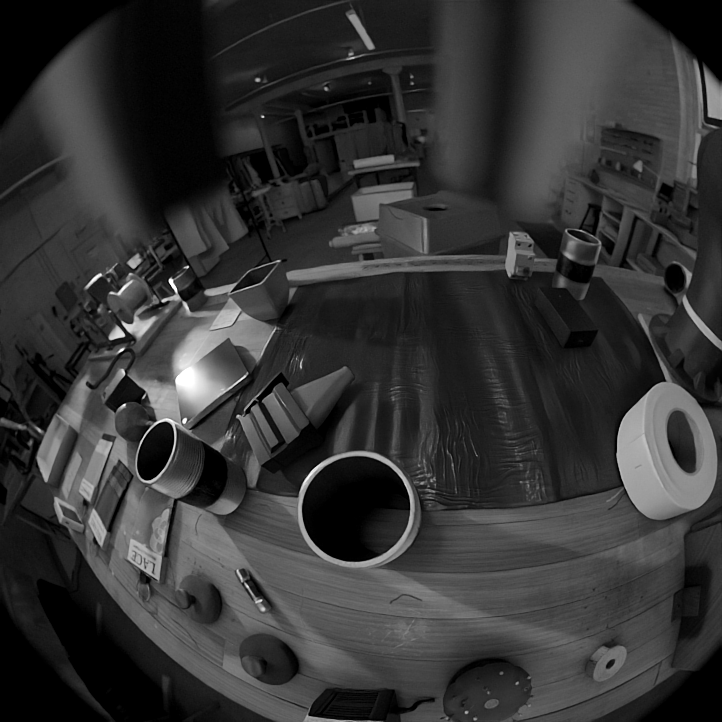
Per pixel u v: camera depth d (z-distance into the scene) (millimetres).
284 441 246
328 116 10029
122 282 2314
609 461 192
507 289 409
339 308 448
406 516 215
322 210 4625
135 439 298
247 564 194
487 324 360
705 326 145
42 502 727
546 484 202
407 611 153
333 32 1924
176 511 237
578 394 255
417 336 366
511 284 417
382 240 1304
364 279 502
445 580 167
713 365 143
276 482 256
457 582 164
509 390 282
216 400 333
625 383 243
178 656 95
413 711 73
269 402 283
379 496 232
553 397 262
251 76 2981
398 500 226
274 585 179
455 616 142
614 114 1047
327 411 279
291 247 3353
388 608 157
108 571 155
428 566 179
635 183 1360
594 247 280
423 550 190
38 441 315
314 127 8814
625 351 274
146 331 576
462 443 253
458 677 92
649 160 949
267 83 3799
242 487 248
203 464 197
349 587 175
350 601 165
